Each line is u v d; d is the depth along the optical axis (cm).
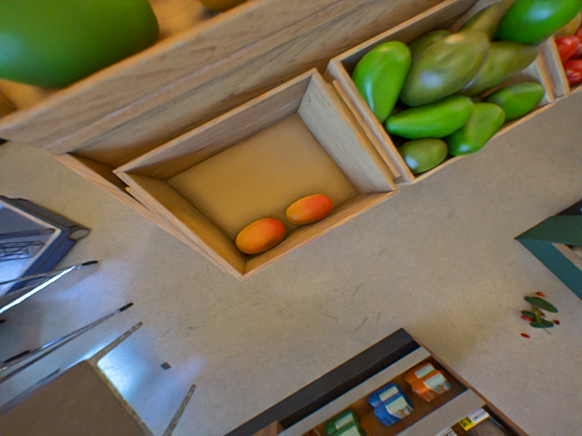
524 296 105.3
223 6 17.6
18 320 103.7
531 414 99.1
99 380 72.5
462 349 102.4
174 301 104.9
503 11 23.9
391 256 107.5
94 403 66.9
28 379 100.7
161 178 30.4
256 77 24.0
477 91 27.6
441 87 21.4
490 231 109.1
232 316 104.1
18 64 13.9
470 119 25.6
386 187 29.2
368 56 22.0
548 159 113.6
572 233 91.1
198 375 100.9
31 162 113.1
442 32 27.4
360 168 31.0
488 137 25.0
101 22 14.3
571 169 112.9
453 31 32.5
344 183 37.7
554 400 99.8
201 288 105.6
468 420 58.6
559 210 110.4
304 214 31.5
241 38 18.1
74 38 14.0
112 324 103.6
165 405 99.4
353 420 76.1
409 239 108.5
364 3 21.5
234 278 106.2
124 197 23.4
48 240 90.4
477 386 100.5
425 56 20.6
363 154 27.5
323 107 26.6
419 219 109.7
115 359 101.7
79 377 68.8
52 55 14.1
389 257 107.5
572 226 94.9
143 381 100.6
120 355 101.9
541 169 112.9
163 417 98.8
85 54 15.1
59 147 18.9
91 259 107.2
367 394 81.8
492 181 112.1
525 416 99.0
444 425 59.6
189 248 107.9
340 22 22.8
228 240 34.6
